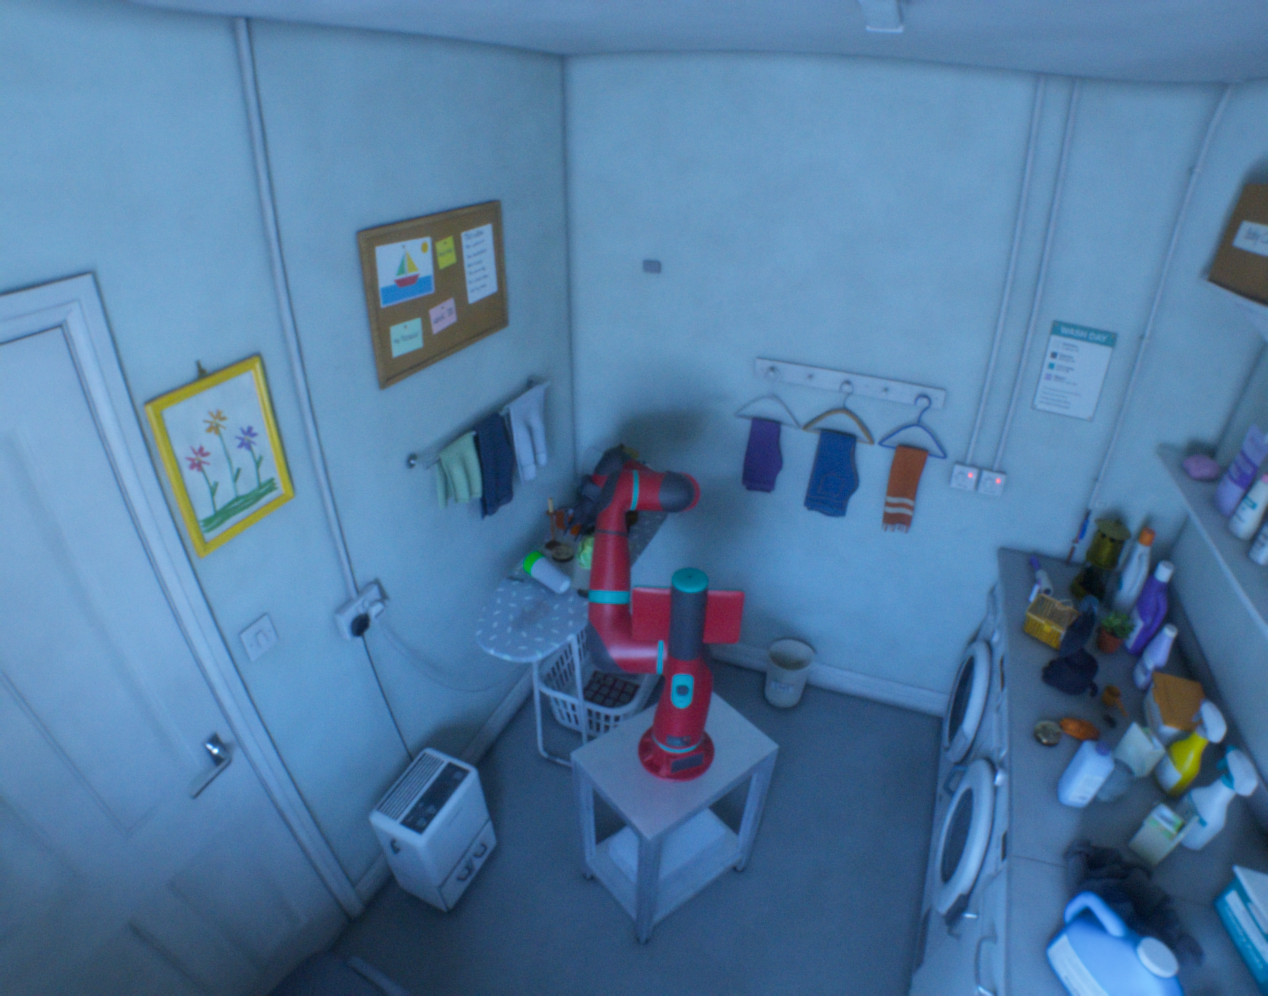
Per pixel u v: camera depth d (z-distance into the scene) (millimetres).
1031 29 1022
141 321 1019
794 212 2012
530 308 2241
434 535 2006
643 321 2412
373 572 1771
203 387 1157
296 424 1419
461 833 1906
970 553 2301
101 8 825
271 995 1332
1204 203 1483
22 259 814
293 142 1216
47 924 1004
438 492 1907
